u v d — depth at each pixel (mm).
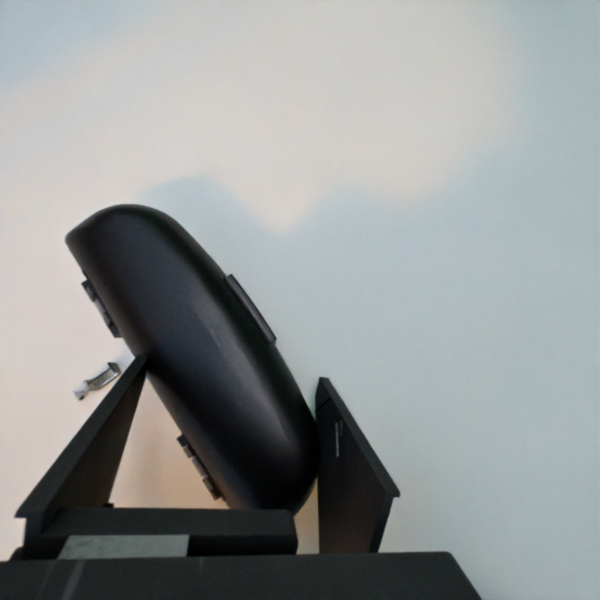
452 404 178
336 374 174
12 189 177
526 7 267
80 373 159
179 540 69
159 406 160
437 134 223
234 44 220
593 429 185
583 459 180
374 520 92
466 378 183
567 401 187
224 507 152
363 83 226
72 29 207
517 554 163
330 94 220
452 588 68
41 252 171
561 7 273
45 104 192
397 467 166
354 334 181
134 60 207
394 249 197
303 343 176
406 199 207
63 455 77
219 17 224
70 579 54
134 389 122
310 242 191
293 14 234
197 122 202
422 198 209
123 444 121
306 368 173
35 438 150
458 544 161
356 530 100
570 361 193
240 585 59
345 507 110
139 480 151
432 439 172
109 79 201
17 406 152
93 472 90
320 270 188
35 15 206
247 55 219
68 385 157
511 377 186
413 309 189
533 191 221
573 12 273
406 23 246
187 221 185
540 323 197
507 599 158
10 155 181
